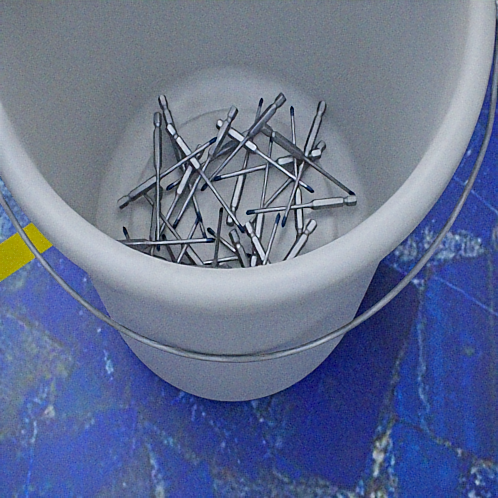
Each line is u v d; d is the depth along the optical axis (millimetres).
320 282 465
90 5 666
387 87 684
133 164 788
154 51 758
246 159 776
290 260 468
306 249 762
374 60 693
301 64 777
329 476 714
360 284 604
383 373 738
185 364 641
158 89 793
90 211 744
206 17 756
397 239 475
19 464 714
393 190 678
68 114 676
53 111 643
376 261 477
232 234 720
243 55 793
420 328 749
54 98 644
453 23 541
